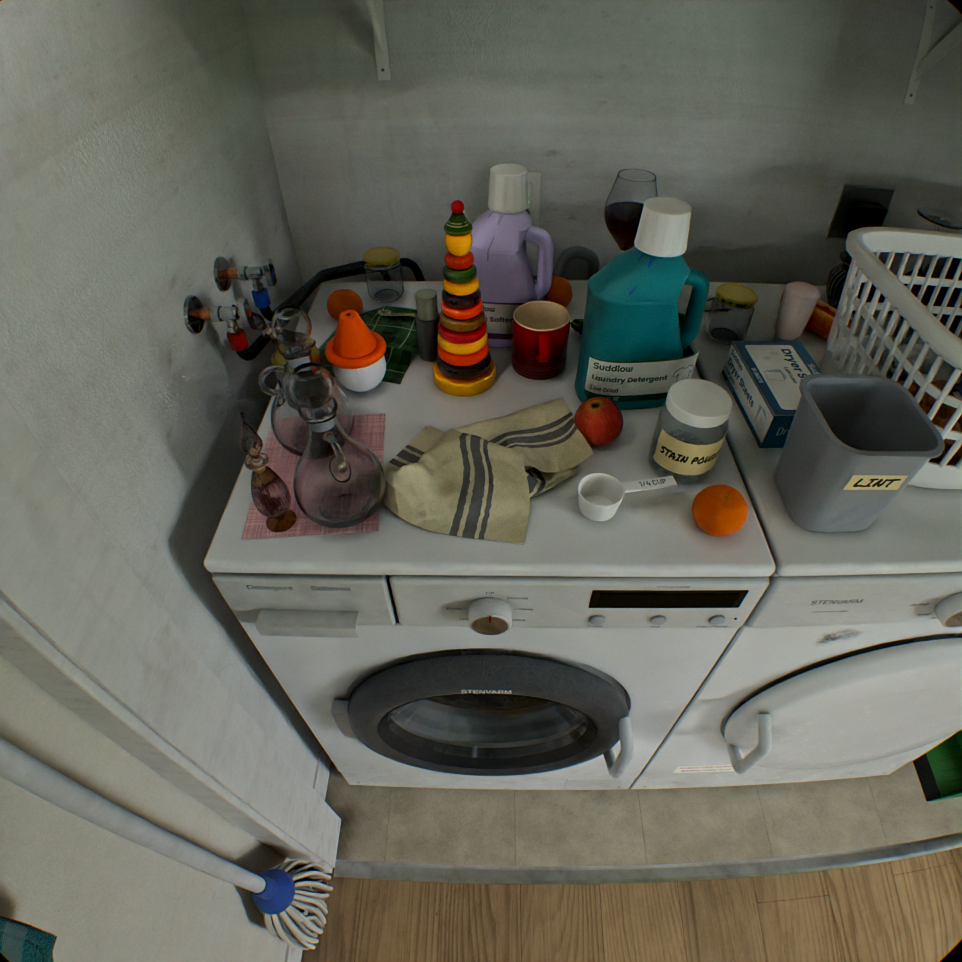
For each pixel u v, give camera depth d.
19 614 0.410
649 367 0.795
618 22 0.883
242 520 0.720
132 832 0.507
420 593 0.699
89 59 0.521
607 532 0.695
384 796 1.373
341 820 1.334
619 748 1.118
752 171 1.051
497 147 1.043
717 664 0.844
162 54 0.656
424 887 1.232
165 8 0.646
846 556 0.660
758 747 0.878
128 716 0.544
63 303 0.525
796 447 0.673
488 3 0.870
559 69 0.941
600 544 0.683
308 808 1.092
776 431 0.767
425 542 0.690
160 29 0.643
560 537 0.691
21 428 0.409
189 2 0.701
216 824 0.827
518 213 0.828
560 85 0.960
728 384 0.885
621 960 1.117
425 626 0.771
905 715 0.885
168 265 0.715
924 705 0.857
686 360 0.798
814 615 0.722
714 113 0.980
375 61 0.937
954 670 0.776
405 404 0.872
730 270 1.205
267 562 0.676
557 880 1.233
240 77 0.887
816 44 0.878
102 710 0.517
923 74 0.867
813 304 0.882
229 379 0.905
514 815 1.338
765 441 0.780
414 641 0.803
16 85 0.427
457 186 1.098
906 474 0.596
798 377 0.801
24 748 0.464
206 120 0.788
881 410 0.673
